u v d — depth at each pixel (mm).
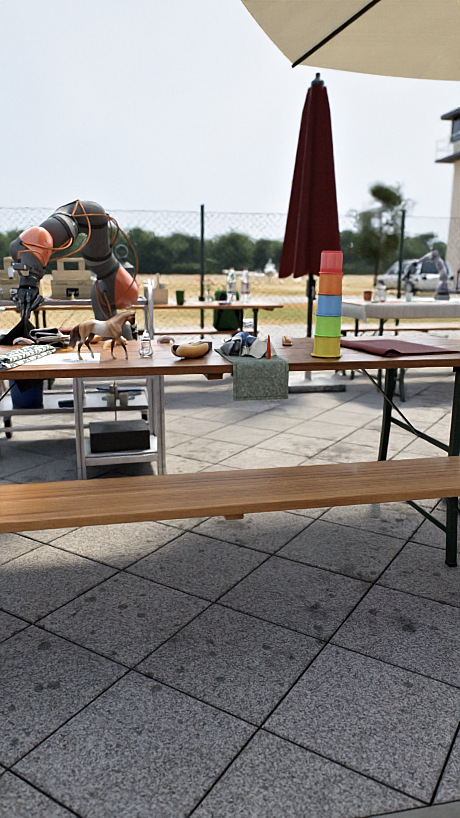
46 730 1416
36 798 1234
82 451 2969
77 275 3621
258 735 1404
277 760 1333
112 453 3044
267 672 1624
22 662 1660
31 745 1372
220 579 2111
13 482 3058
